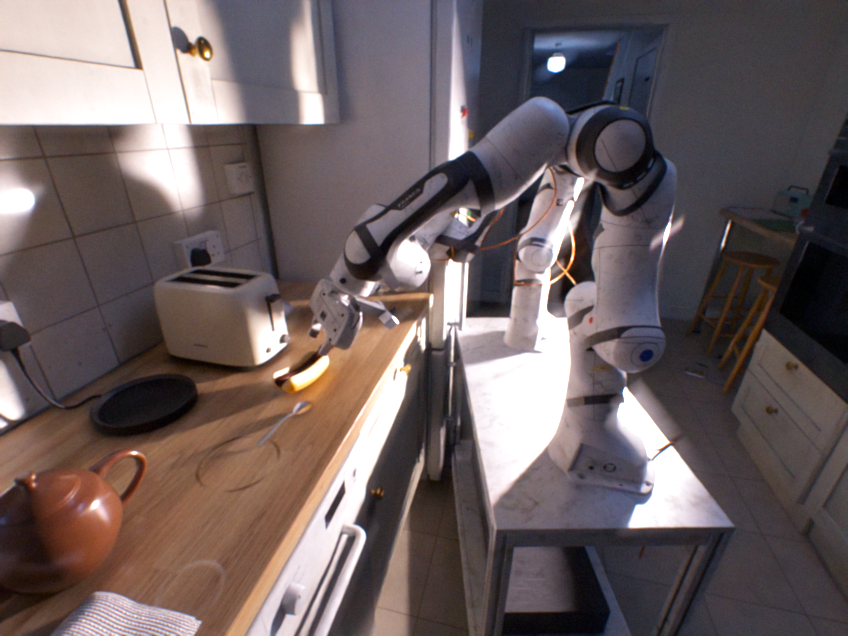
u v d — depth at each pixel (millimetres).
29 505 472
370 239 684
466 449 1827
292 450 734
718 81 2730
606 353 736
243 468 695
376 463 1095
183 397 846
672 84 2792
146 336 1049
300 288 1450
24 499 476
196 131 1135
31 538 459
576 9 2743
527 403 1137
